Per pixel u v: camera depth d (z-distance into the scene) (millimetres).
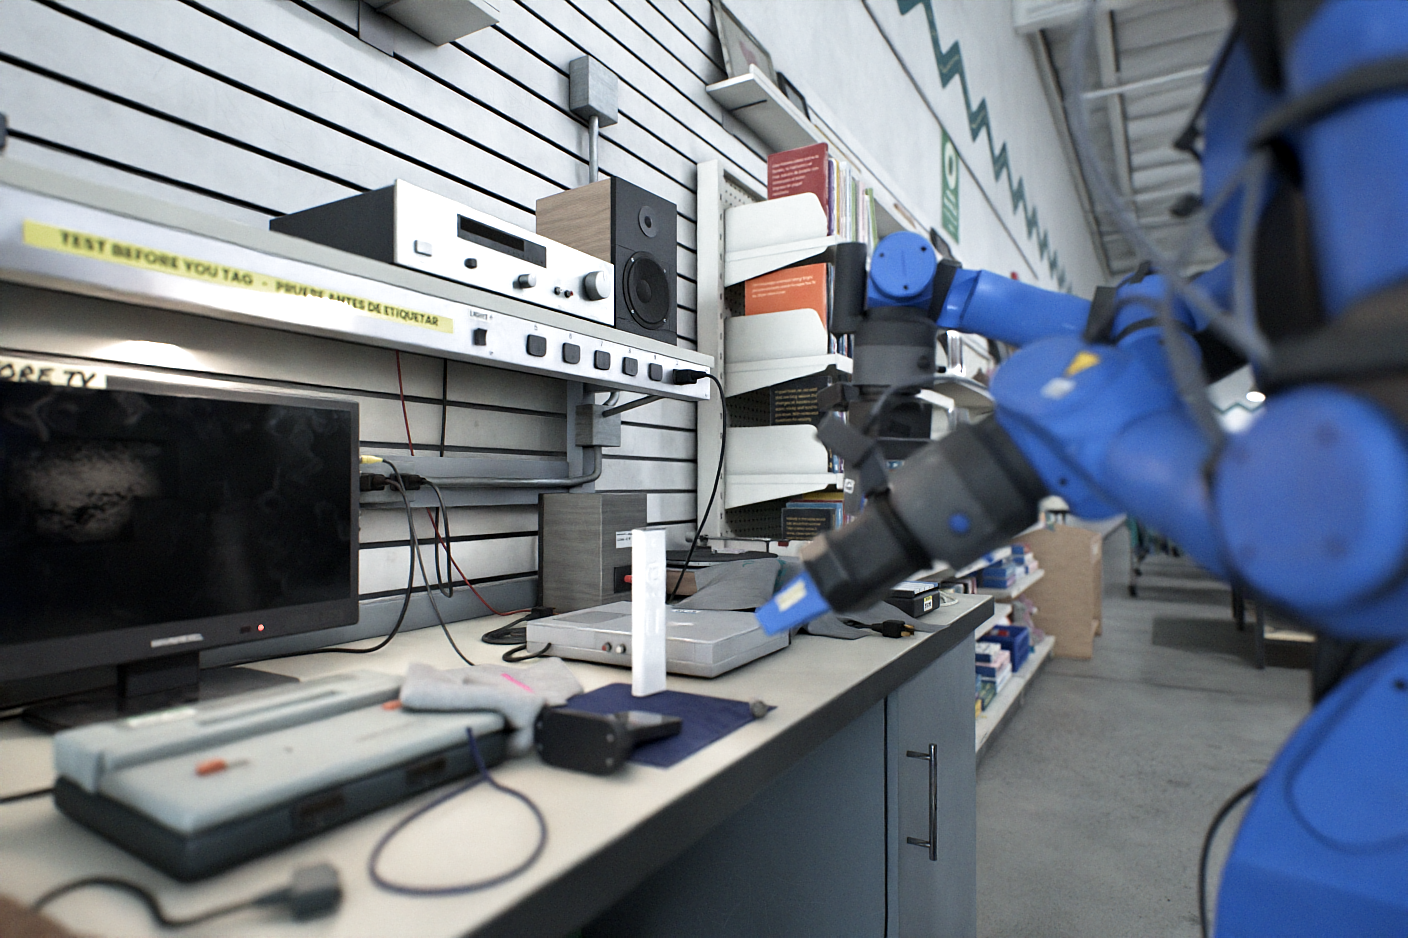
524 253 1055
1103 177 330
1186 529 377
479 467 1350
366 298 821
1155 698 4037
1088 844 2397
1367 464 255
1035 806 2681
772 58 2438
